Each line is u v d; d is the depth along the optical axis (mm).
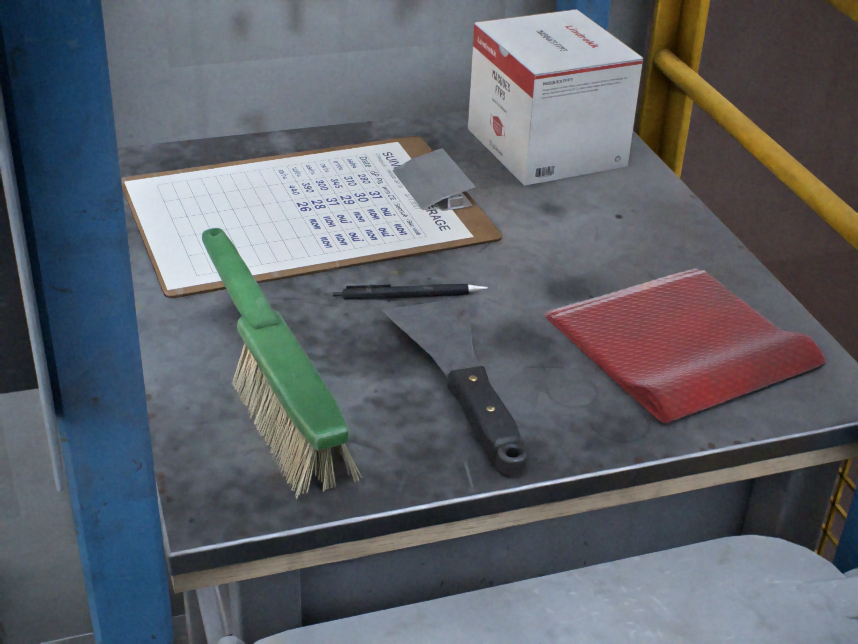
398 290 1131
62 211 631
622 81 1294
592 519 1114
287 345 966
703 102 1452
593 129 1313
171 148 1353
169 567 873
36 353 602
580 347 1084
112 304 670
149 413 989
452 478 942
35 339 598
